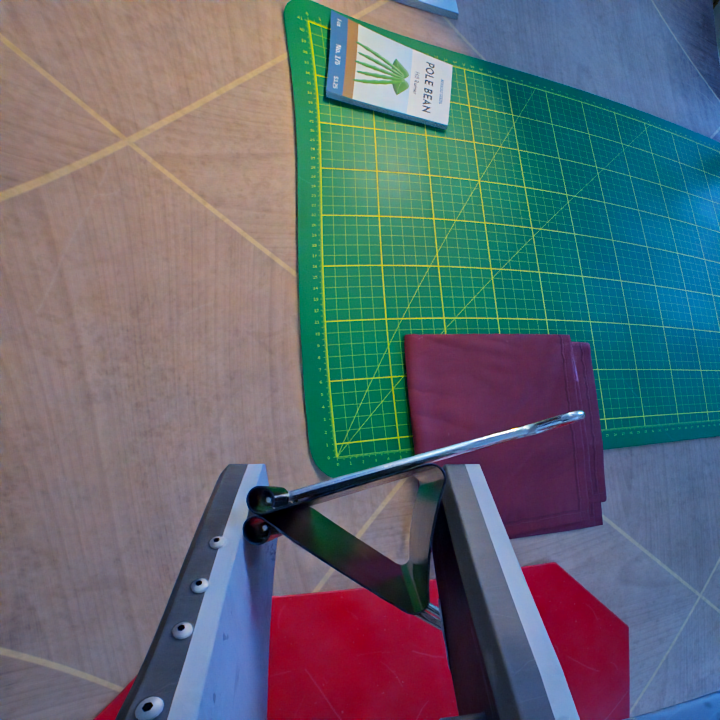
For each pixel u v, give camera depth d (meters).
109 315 0.264
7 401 0.241
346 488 0.068
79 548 0.252
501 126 0.402
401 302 0.356
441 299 0.371
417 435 0.350
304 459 0.324
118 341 0.266
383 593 0.072
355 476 0.083
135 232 0.272
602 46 0.472
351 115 0.338
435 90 0.364
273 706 0.300
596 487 0.428
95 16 0.271
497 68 0.403
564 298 0.422
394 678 0.342
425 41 0.372
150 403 0.275
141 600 0.267
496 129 0.399
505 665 0.053
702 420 0.493
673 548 0.470
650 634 0.455
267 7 0.314
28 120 0.254
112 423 0.264
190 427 0.288
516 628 0.059
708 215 0.526
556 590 0.406
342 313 0.336
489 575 0.066
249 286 0.307
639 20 0.503
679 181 0.507
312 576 0.323
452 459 0.366
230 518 0.065
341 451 0.334
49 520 0.246
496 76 0.402
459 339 0.372
